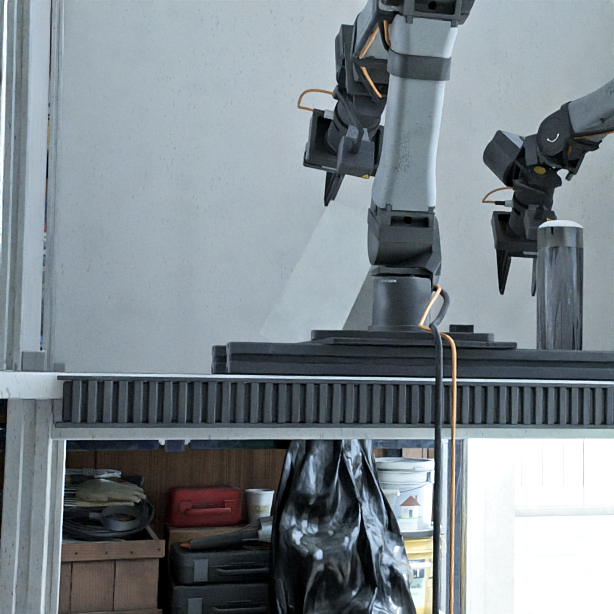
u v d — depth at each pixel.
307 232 2.206
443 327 2.278
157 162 2.131
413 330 1.129
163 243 2.127
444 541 3.100
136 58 2.128
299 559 2.593
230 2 2.189
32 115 1.566
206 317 2.140
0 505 3.189
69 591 2.800
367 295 1.561
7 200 0.971
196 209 2.144
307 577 2.576
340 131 1.417
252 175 2.183
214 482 3.373
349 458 2.764
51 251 2.047
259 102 2.194
